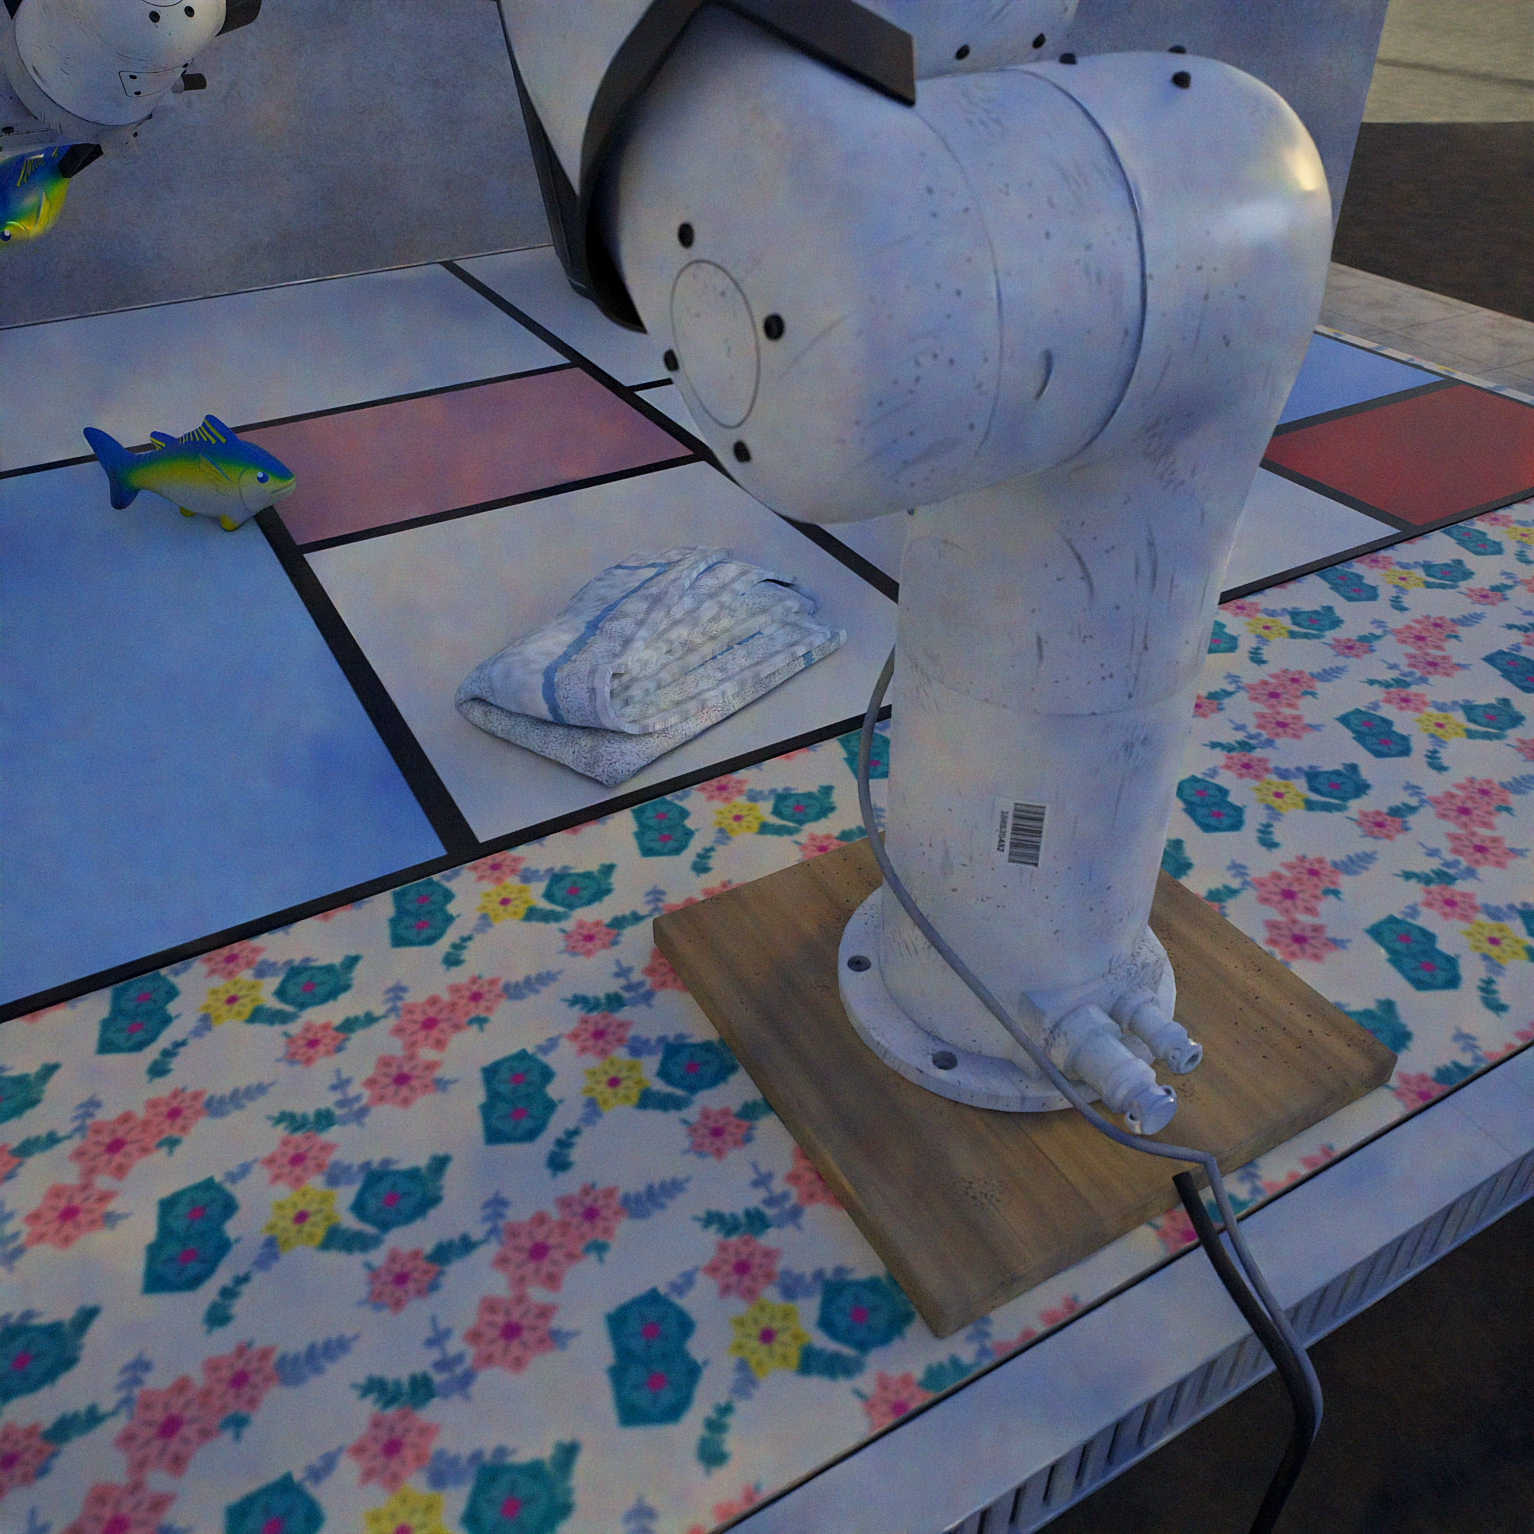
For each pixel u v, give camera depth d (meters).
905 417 0.273
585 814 0.607
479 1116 0.469
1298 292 0.319
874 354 0.264
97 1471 0.369
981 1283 0.396
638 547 0.829
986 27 0.338
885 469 0.282
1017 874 0.406
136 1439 0.376
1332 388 1.040
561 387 1.065
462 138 1.565
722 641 0.685
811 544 0.829
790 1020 0.484
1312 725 0.662
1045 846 0.398
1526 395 1.028
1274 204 0.306
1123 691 0.366
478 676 0.649
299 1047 0.496
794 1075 0.463
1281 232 0.309
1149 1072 0.418
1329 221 0.324
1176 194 0.291
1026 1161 0.432
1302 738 0.653
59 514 0.881
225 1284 0.416
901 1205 0.419
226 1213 0.437
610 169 0.304
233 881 0.571
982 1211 0.417
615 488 0.903
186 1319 0.406
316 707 0.683
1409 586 0.778
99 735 0.665
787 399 0.277
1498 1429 1.115
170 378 1.096
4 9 1.304
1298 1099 0.451
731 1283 0.414
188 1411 0.383
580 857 0.585
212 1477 0.367
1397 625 0.741
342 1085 0.481
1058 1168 0.430
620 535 0.843
